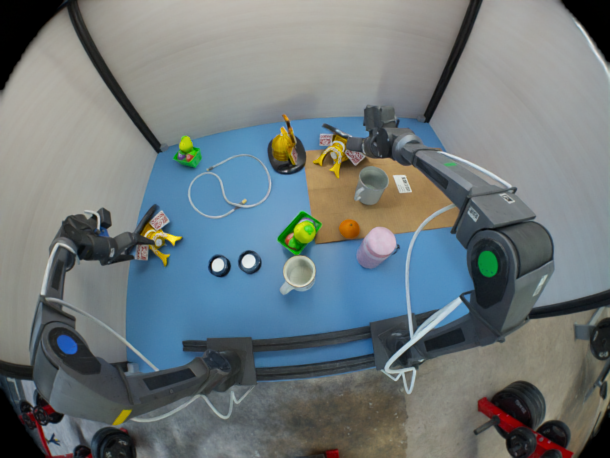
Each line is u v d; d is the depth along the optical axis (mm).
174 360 464
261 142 745
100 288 418
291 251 531
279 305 530
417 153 251
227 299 535
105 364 126
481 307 148
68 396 68
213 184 676
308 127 774
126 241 376
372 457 877
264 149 730
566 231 278
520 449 389
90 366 103
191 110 640
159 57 402
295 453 906
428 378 1073
